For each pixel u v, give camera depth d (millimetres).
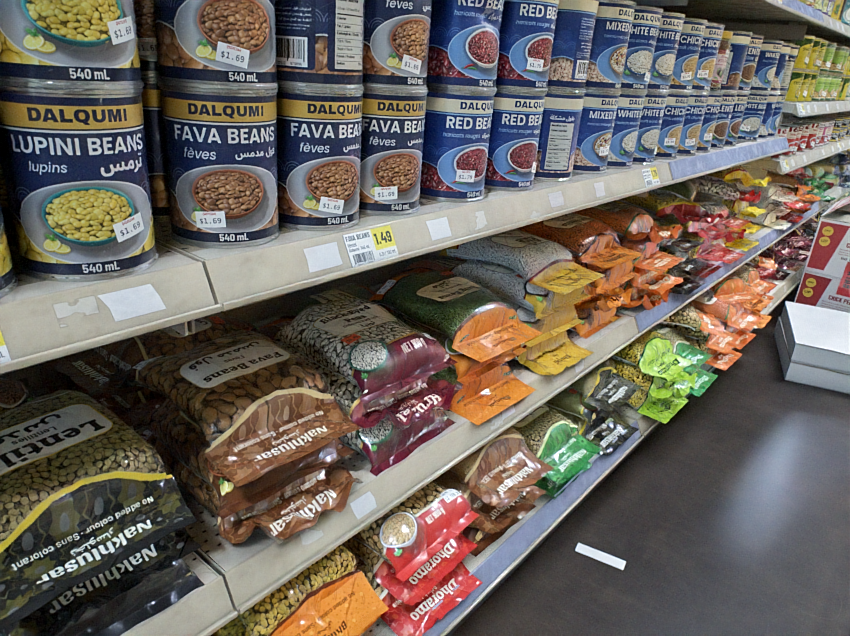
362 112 557
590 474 1124
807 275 2245
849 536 1228
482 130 679
